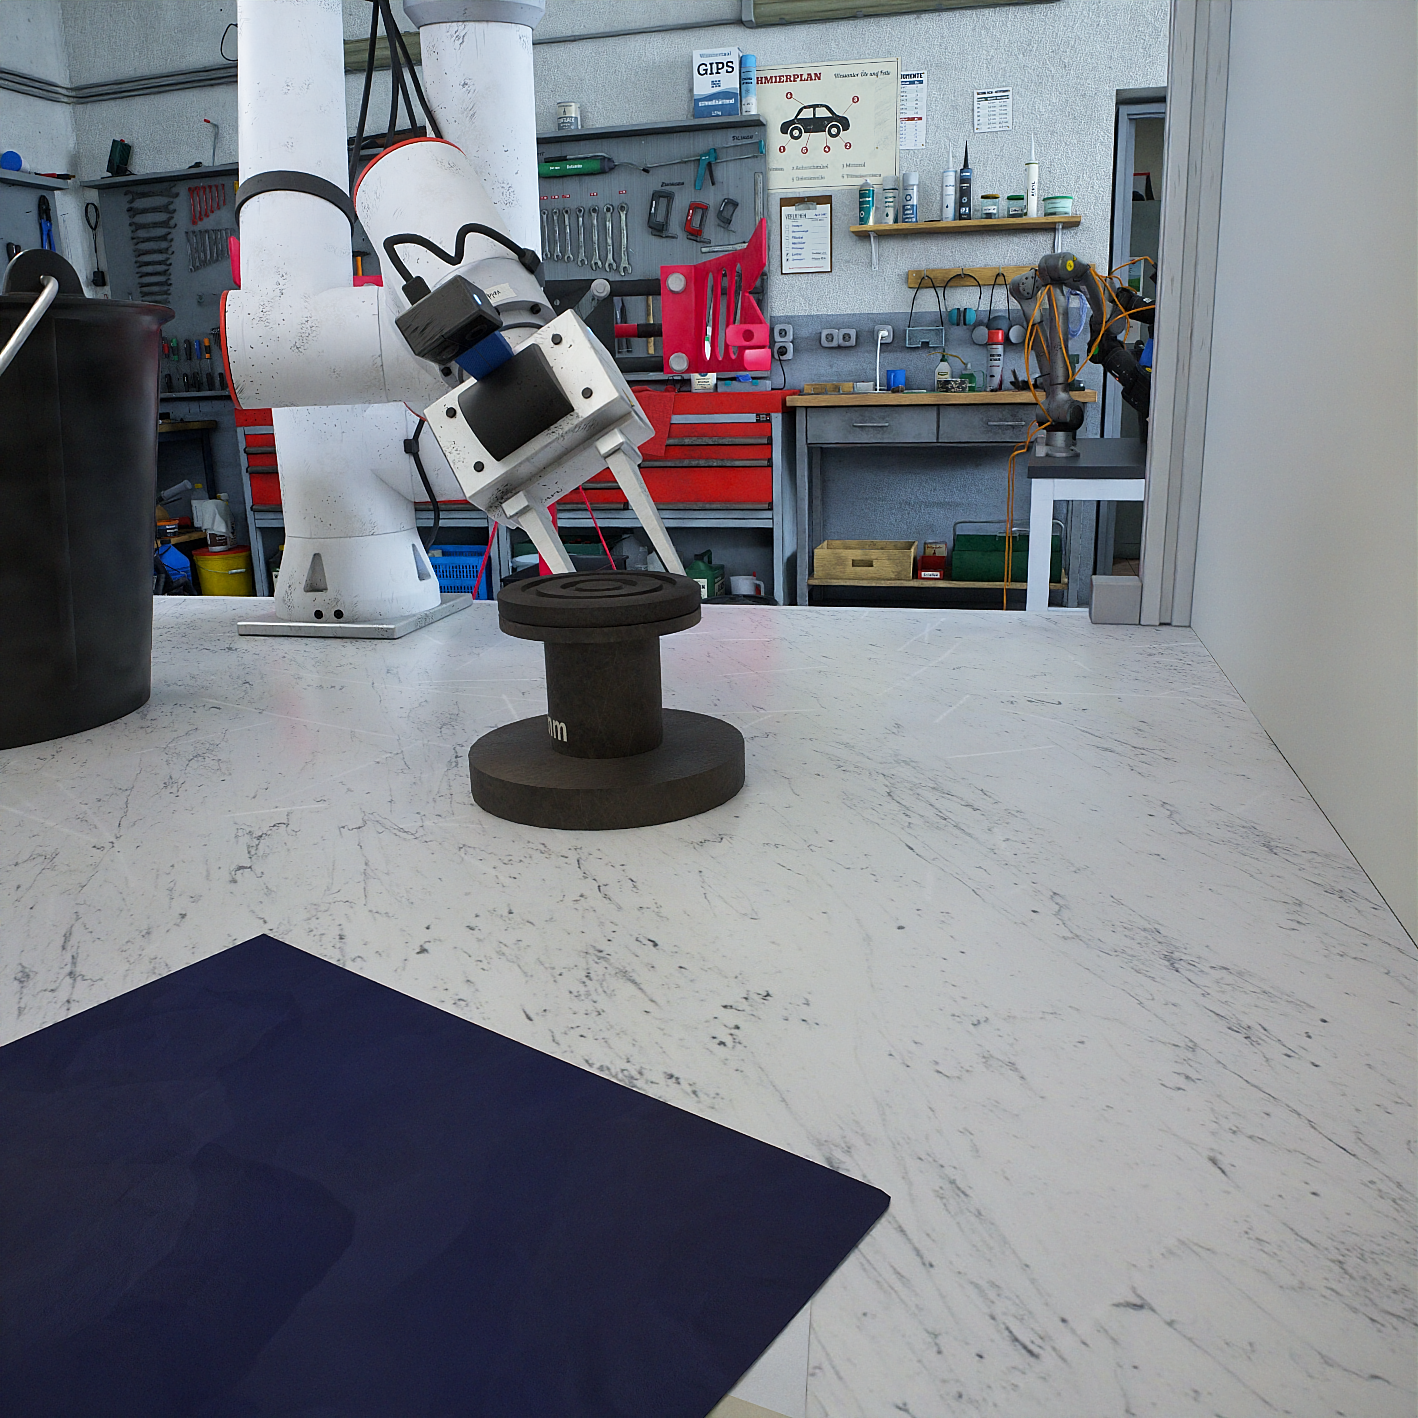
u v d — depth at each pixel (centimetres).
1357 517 52.1
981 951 43.7
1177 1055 36.5
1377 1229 28.6
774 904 48.1
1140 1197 30.2
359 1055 37.8
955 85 464.5
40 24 540.9
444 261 66.0
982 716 73.5
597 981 42.3
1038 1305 26.8
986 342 488.0
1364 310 51.7
